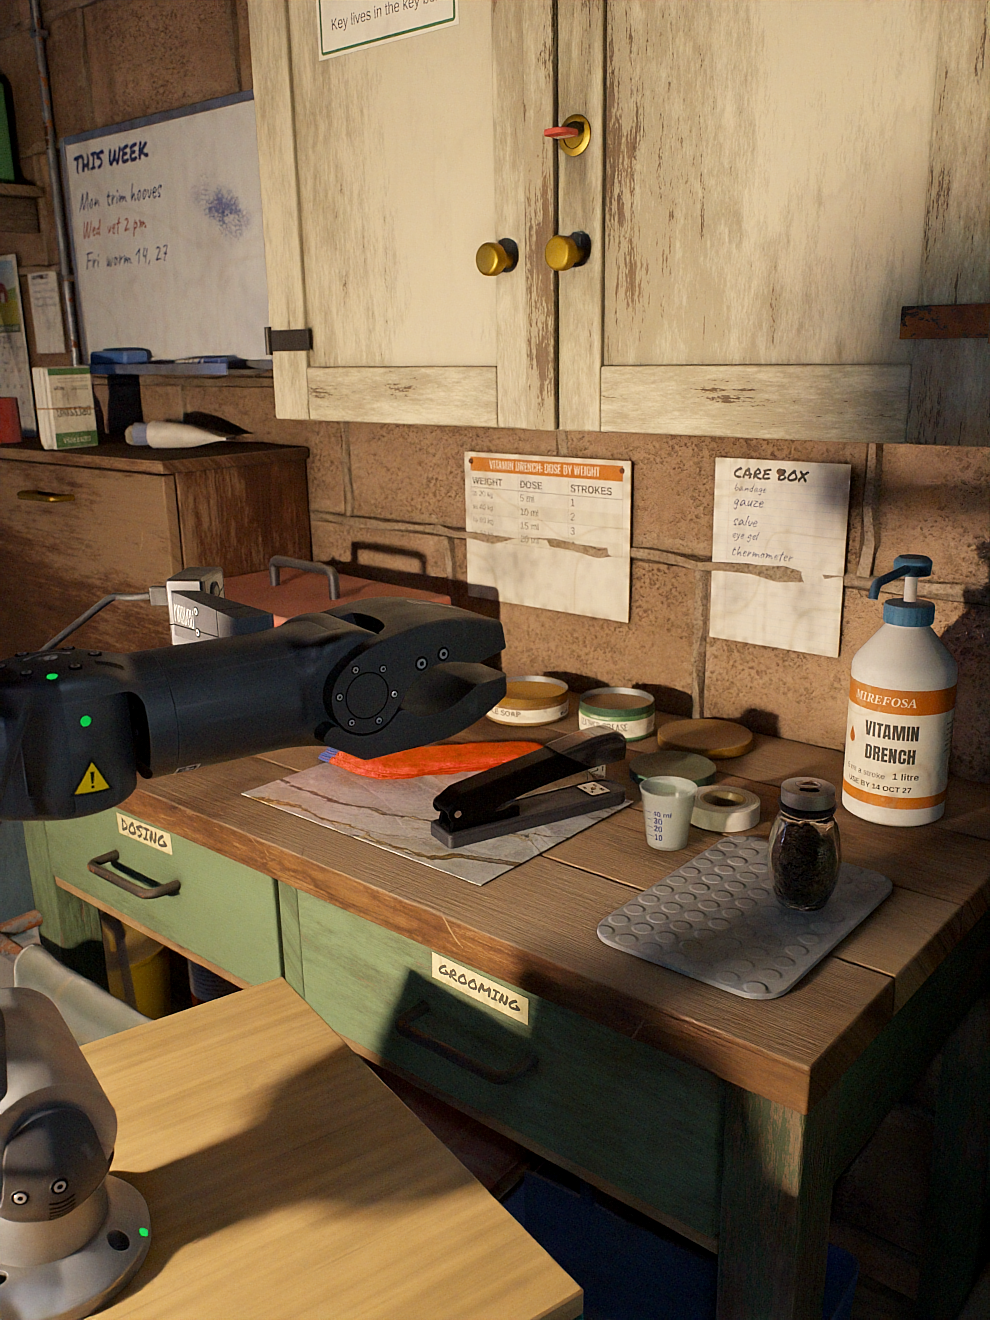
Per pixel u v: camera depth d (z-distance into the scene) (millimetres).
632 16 945
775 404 930
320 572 1419
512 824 1046
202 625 654
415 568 1642
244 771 1224
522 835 1046
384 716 606
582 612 1448
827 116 859
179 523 1592
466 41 1060
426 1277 587
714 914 888
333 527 1740
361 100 1161
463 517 1558
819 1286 820
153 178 1820
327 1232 619
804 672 1269
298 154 1238
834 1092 775
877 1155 1346
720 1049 747
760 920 877
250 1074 755
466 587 1583
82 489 1702
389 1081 1661
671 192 957
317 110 1205
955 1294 1239
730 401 956
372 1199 642
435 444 1562
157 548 1603
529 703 1342
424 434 1571
